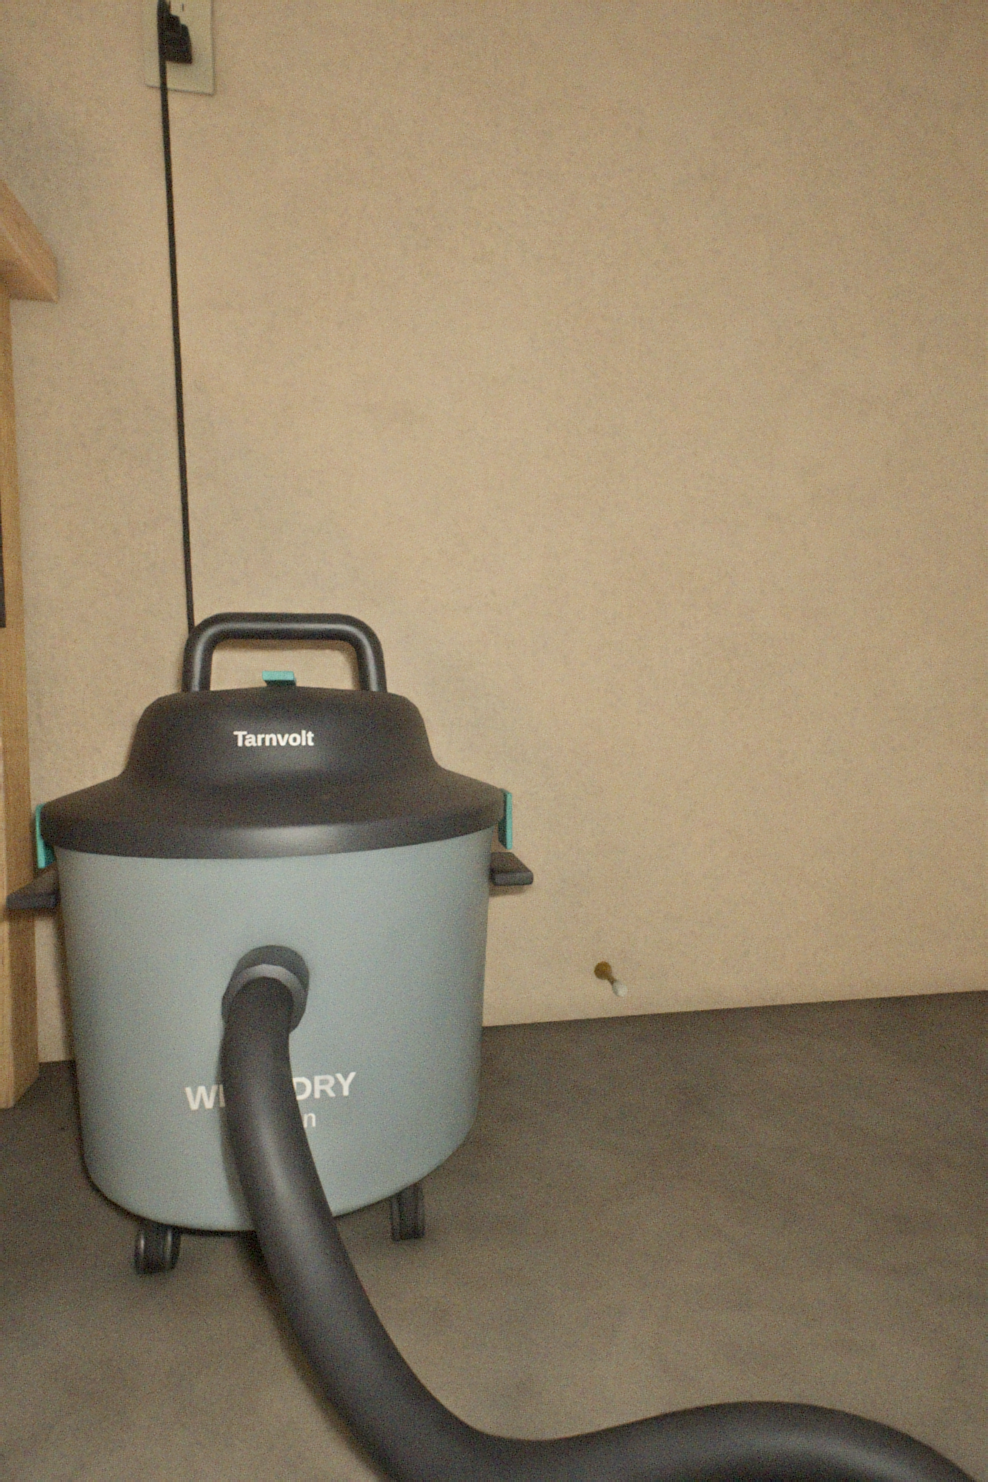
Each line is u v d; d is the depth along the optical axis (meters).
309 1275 0.373
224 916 0.505
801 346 1.041
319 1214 0.386
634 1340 0.523
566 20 0.968
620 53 0.981
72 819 0.526
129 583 0.915
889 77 1.042
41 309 0.885
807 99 1.025
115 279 0.897
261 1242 0.383
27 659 0.901
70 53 0.878
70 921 0.561
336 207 0.933
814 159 1.031
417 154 0.946
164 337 0.908
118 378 0.902
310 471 0.943
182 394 0.837
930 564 1.089
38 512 0.895
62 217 0.885
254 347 0.925
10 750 0.823
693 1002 1.062
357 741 0.575
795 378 1.042
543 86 0.967
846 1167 0.712
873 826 1.095
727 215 1.015
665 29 0.989
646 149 0.992
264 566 0.939
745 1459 0.416
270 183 0.919
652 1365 0.504
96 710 0.916
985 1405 0.478
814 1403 0.478
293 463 0.939
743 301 1.024
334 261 0.936
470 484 0.976
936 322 1.072
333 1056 0.529
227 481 0.927
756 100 1.013
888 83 1.042
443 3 0.942
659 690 1.032
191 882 0.503
